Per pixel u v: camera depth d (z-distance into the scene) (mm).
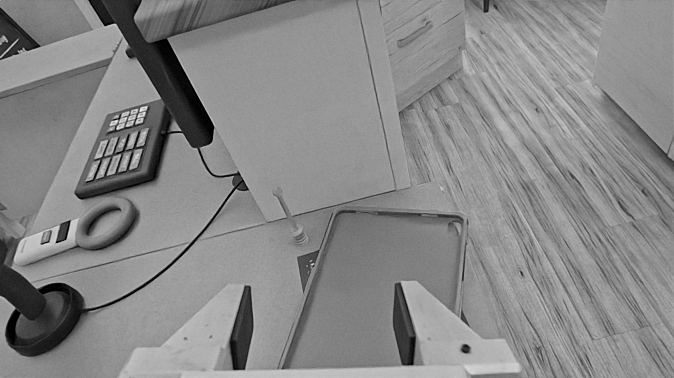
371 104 542
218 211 696
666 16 1249
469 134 1778
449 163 1694
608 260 1285
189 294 606
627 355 1100
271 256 620
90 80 1526
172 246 677
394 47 1733
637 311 1167
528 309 1241
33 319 594
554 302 1237
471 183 1602
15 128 1613
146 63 524
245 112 526
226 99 510
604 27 1564
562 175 1535
